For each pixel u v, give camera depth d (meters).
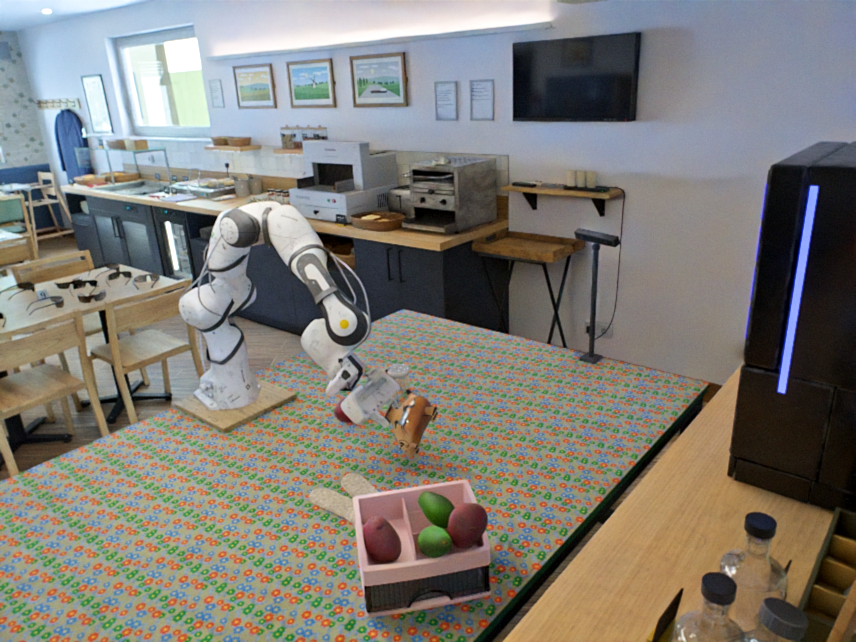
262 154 5.512
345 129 4.802
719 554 1.201
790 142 2.995
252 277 4.962
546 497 1.545
